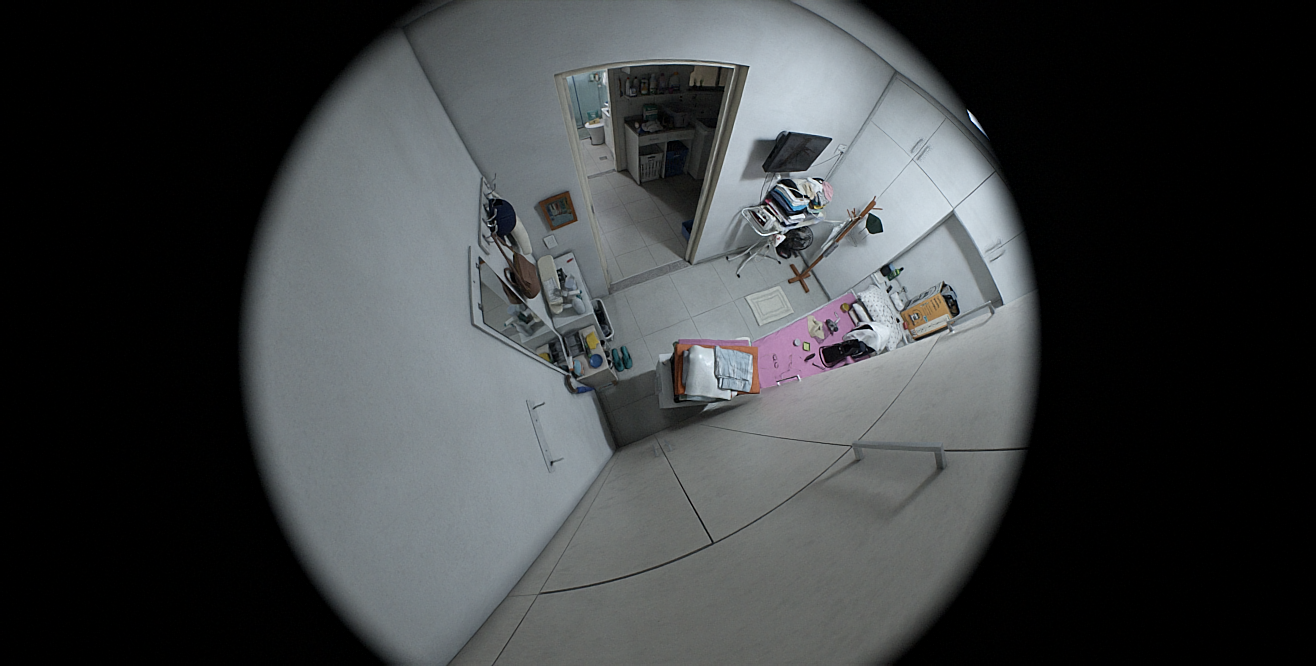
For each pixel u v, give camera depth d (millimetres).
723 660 86
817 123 1087
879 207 1387
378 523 129
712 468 613
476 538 272
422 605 111
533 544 404
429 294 394
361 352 196
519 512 427
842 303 2057
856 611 68
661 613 170
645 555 310
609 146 3308
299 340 96
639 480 801
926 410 216
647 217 2980
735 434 853
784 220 1818
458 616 141
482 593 205
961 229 799
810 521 213
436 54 271
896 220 1269
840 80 684
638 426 2234
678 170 3313
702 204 1884
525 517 437
